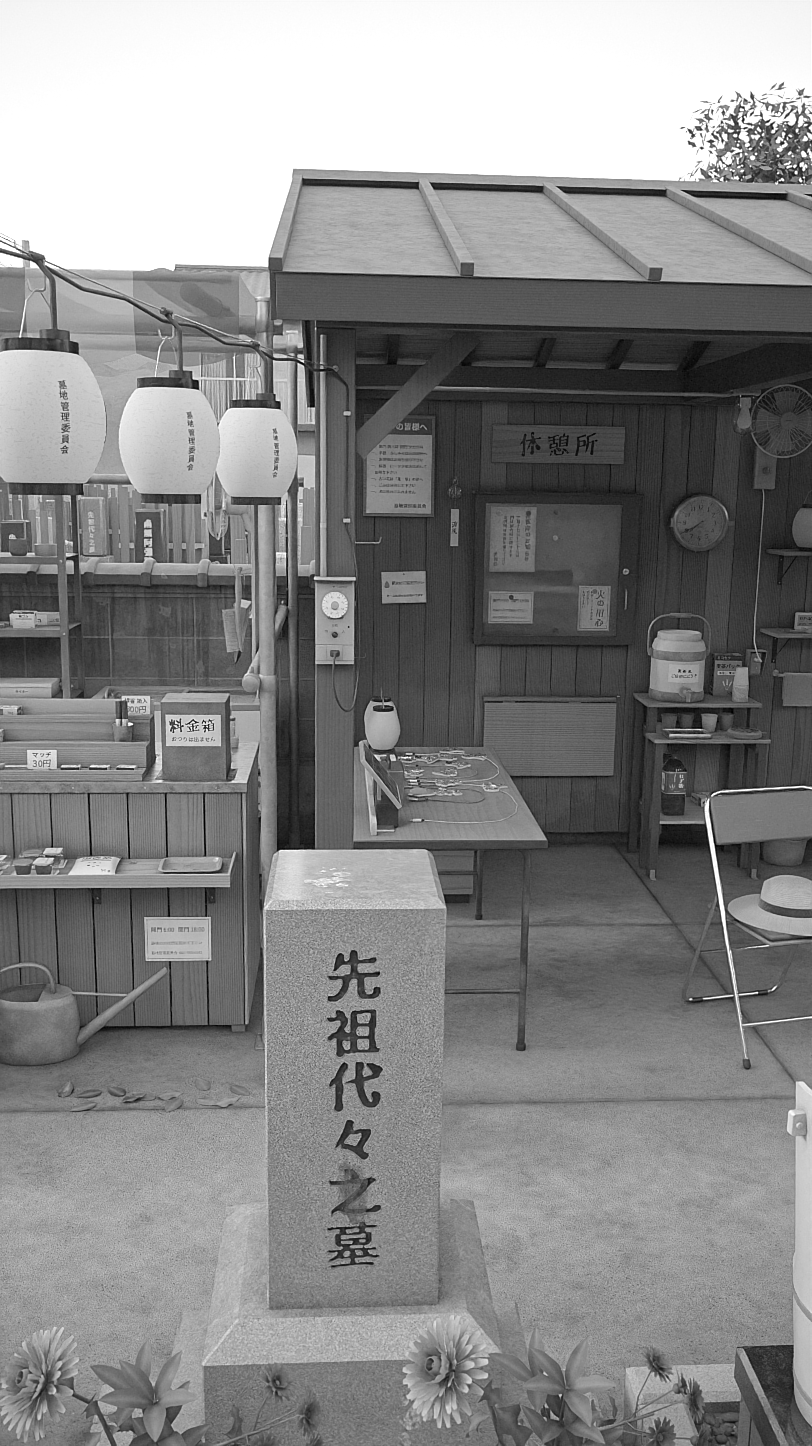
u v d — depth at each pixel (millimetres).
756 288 2690
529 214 3553
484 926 4837
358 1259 1645
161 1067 3632
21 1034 3601
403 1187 1627
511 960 4493
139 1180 3042
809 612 5710
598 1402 2326
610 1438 1313
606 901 5151
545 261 2838
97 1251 2760
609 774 5735
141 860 3712
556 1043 3827
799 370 4073
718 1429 2092
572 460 5491
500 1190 3023
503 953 4559
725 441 5529
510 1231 2857
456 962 4466
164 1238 2811
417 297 2662
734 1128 3333
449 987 4243
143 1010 3829
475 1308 1674
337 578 3035
